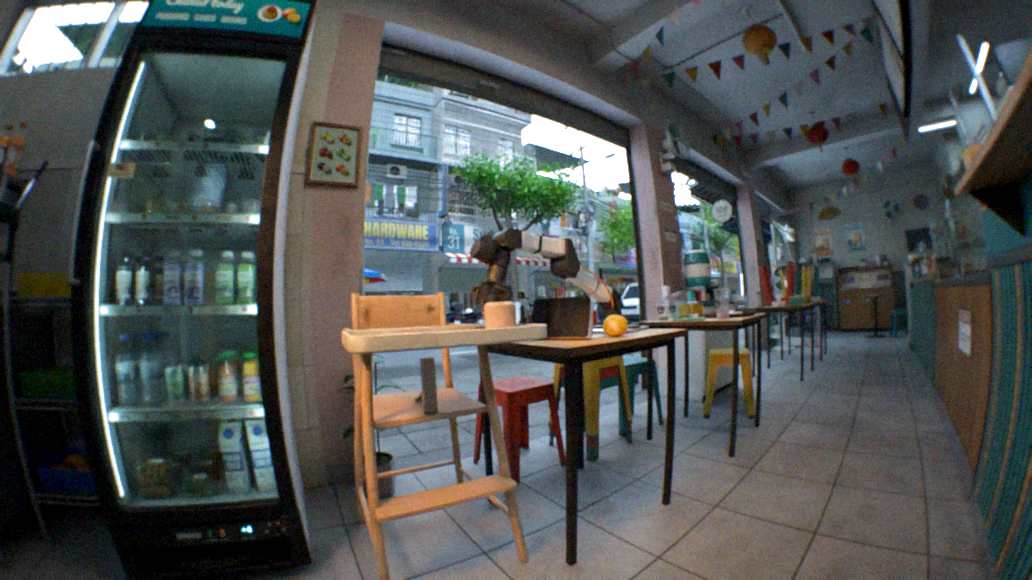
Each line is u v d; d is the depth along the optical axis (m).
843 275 5.477
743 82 2.976
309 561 0.773
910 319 2.816
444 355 1.271
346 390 1.488
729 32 2.279
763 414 1.975
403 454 1.828
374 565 0.867
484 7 2.079
